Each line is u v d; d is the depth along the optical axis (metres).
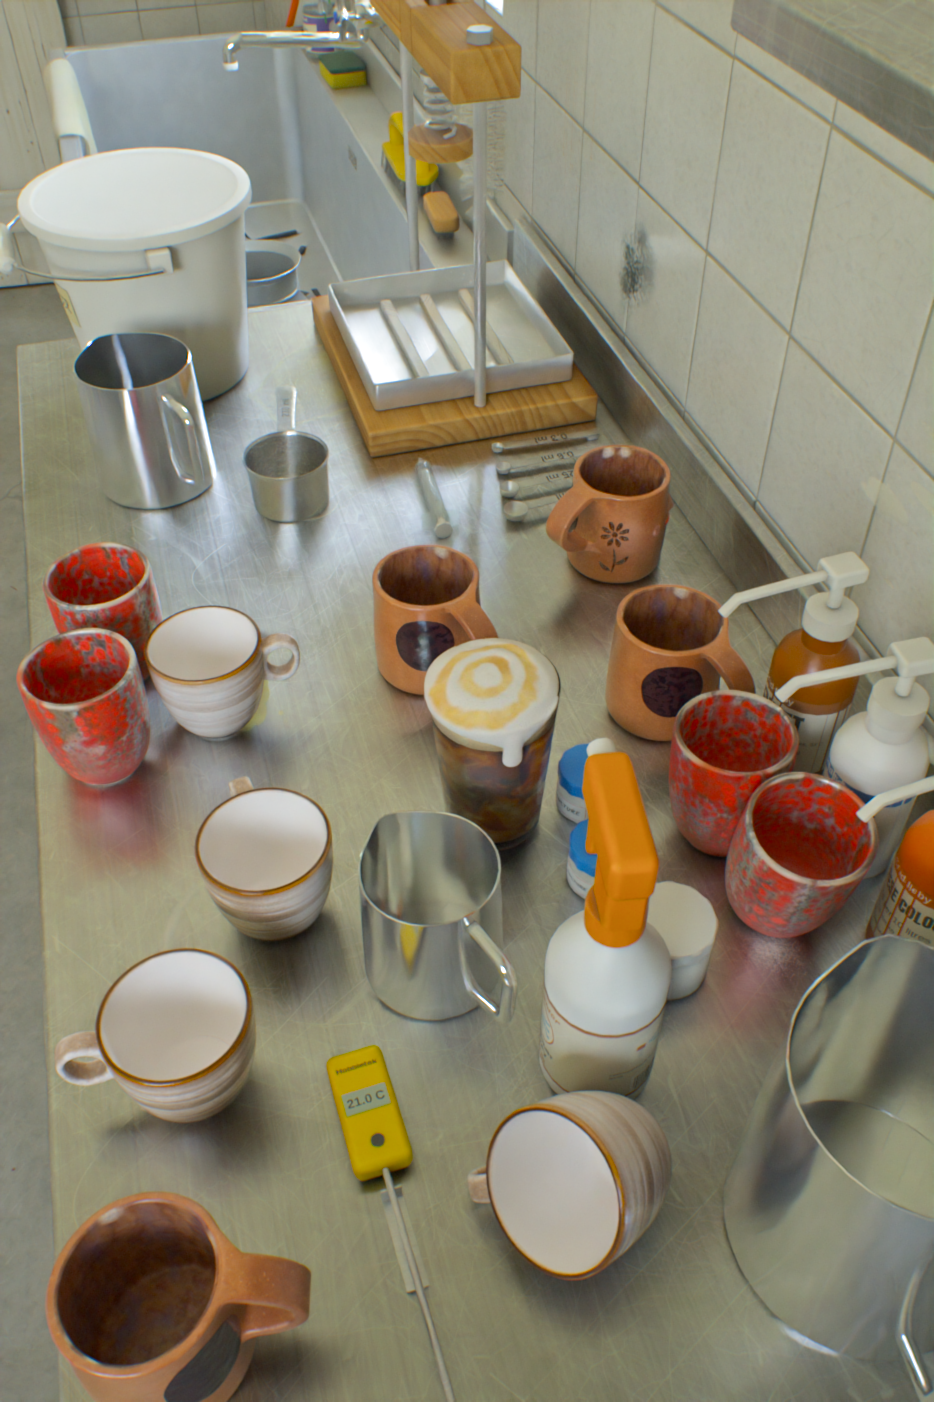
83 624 0.866
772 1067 0.562
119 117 2.299
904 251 0.739
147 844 0.823
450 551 0.912
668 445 1.091
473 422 1.166
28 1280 1.473
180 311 1.148
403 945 0.671
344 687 0.933
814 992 0.562
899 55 0.411
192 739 0.894
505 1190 0.618
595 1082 0.654
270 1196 0.649
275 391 1.157
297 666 0.882
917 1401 0.576
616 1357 0.590
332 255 2.290
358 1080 0.678
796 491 0.933
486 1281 0.616
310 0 2.501
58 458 1.166
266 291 1.617
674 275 1.065
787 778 0.726
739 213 0.929
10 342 3.176
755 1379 0.583
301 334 1.342
